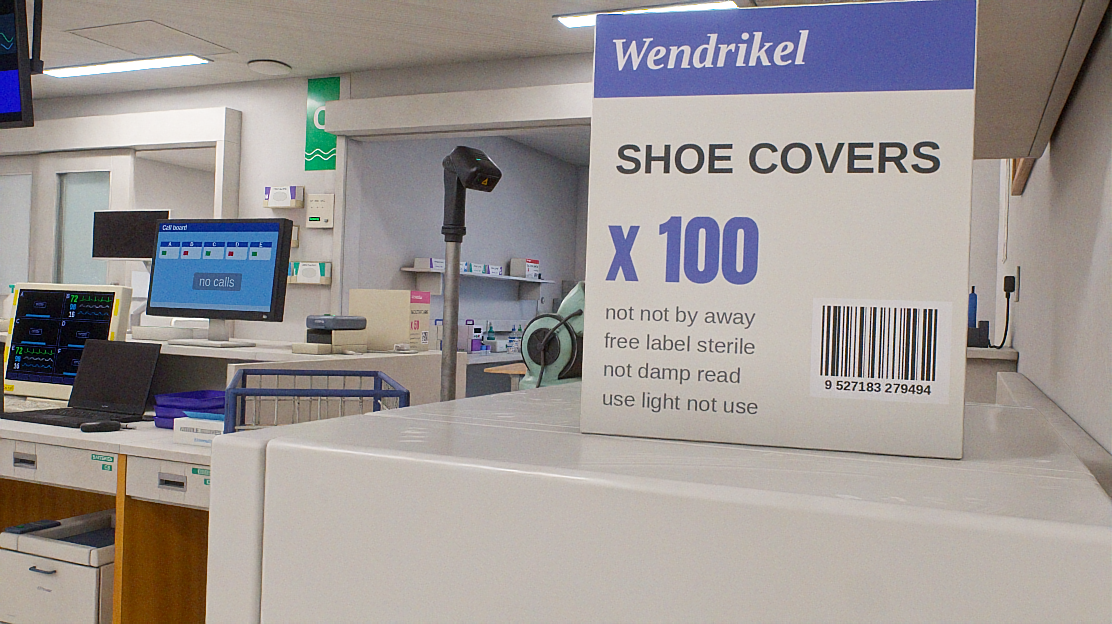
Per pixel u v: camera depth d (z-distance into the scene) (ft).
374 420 1.592
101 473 8.923
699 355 1.420
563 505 1.127
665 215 1.436
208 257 11.347
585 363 1.466
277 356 10.318
